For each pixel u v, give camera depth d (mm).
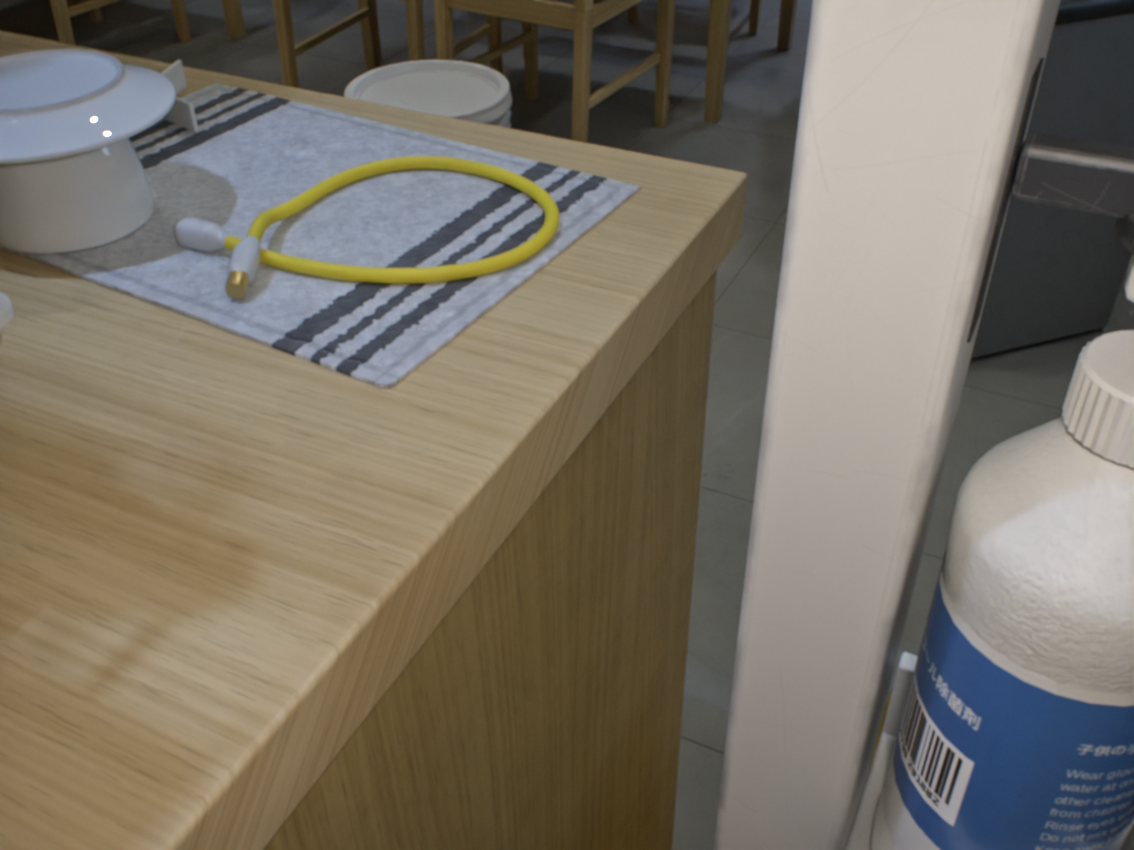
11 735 353
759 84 3099
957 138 208
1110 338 250
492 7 2494
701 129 2854
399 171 678
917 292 229
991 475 268
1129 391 234
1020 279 1911
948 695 288
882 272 230
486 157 693
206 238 589
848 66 210
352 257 593
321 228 620
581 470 562
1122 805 285
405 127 738
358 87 2116
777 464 270
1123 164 218
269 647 380
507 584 513
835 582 282
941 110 207
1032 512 253
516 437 472
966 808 298
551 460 508
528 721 590
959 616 276
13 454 466
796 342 249
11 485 450
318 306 553
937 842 313
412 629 424
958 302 227
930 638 296
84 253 598
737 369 1992
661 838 1005
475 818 555
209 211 638
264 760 353
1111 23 1667
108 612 394
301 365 516
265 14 3640
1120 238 223
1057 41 1651
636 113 2944
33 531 428
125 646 381
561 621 596
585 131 2525
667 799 983
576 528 579
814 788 331
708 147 2764
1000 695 271
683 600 840
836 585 283
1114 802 283
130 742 350
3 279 583
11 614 394
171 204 645
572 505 564
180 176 675
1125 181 219
